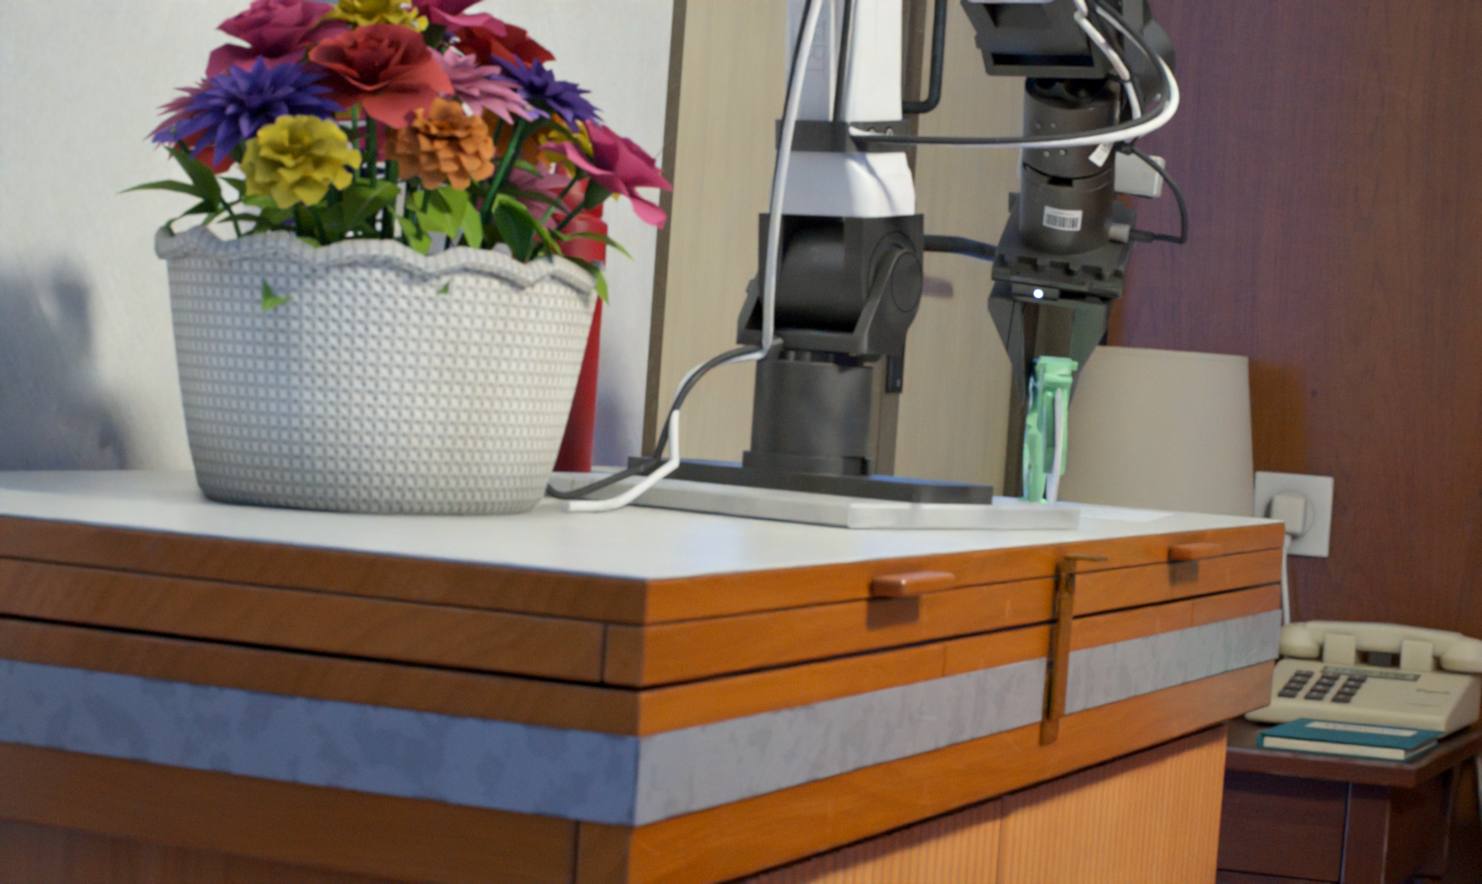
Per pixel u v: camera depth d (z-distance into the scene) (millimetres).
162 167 1837
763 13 2769
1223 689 2032
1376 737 3052
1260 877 3058
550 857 1208
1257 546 2088
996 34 1968
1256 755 3024
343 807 1239
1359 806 3013
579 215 1934
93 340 1785
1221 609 2010
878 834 1517
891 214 1781
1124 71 1949
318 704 1241
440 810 1224
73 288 1763
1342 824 3027
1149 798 1958
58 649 1286
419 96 1453
